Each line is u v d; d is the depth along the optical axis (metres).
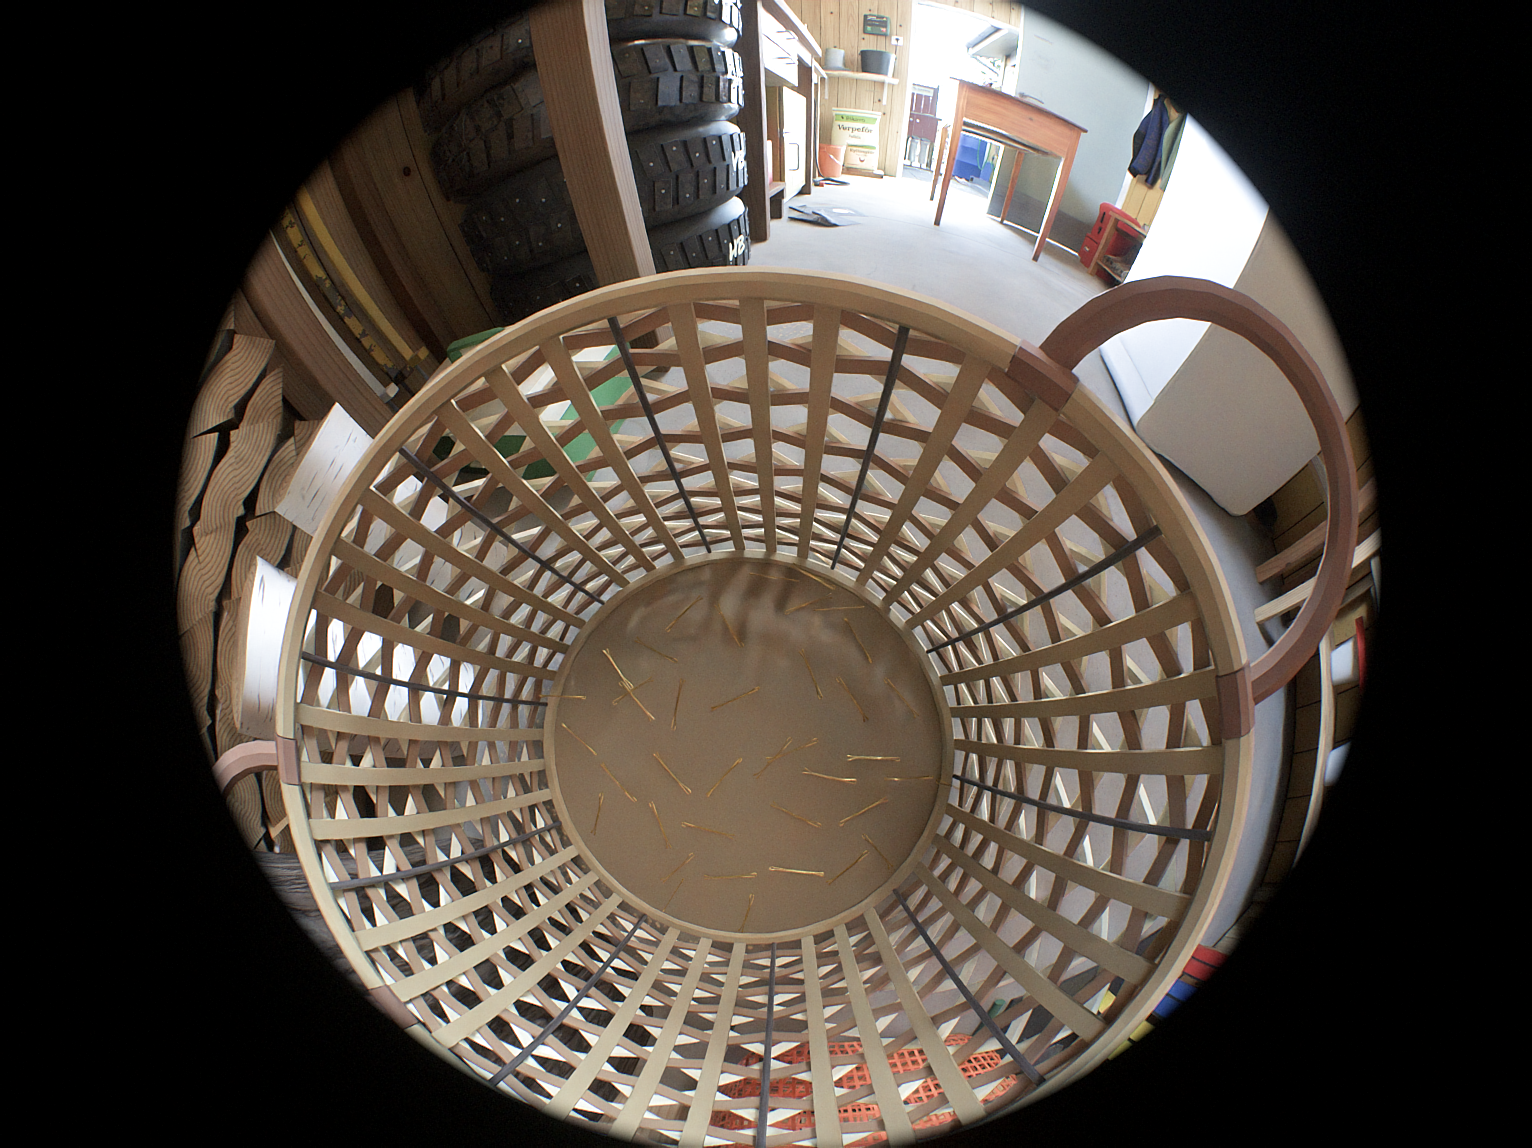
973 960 0.097
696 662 0.324
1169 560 0.080
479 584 0.331
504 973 0.064
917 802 0.264
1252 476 0.273
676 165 0.314
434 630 0.166
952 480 0.414
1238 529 0.381
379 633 0.118
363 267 0.177
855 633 0.331
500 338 0.105
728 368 0.507
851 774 0.279
